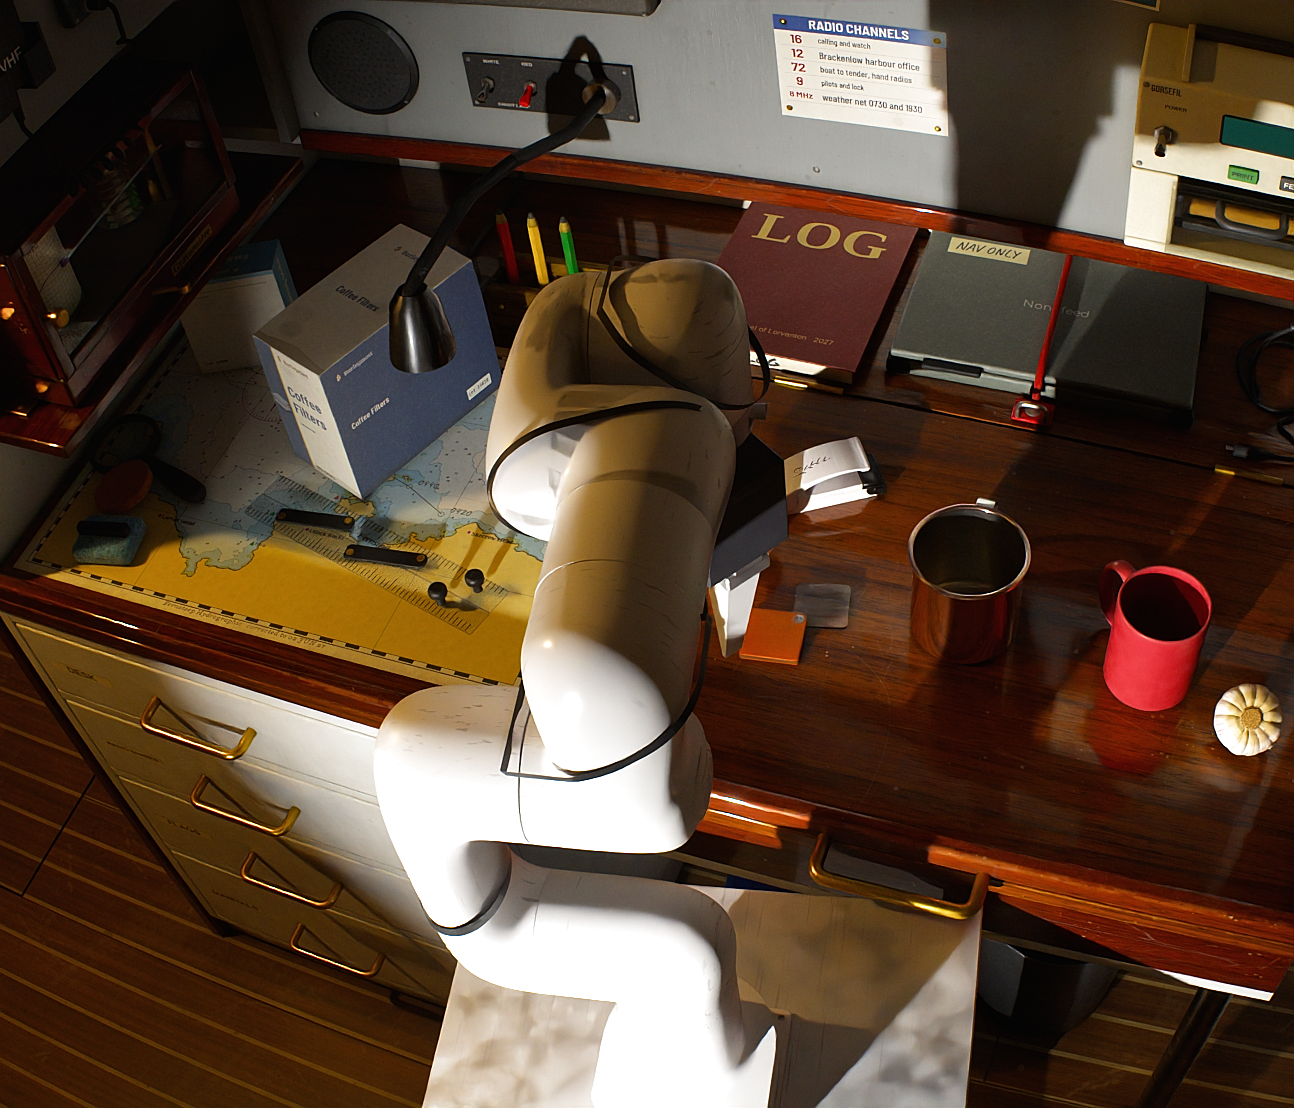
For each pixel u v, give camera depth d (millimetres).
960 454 1437
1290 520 1333
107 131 1279
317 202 1844
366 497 1494
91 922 2116
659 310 799
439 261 1452
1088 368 1450
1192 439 1414
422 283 1168
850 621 1325
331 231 1798
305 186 1872
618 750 681
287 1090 1914
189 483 1514
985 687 1261
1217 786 1165
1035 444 1434
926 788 1205
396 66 1399
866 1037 1102
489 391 1562
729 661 1313
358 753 1398
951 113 1220
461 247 1741
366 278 1451
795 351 1524
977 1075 1819
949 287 1550
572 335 809
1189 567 1314
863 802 1205
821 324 1547
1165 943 1132
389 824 779
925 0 1144
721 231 1702
